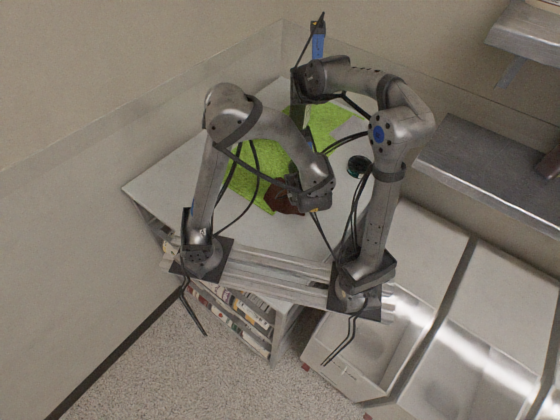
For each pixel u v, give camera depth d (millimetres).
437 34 940
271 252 822
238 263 838
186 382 1533
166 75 925
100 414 1439
